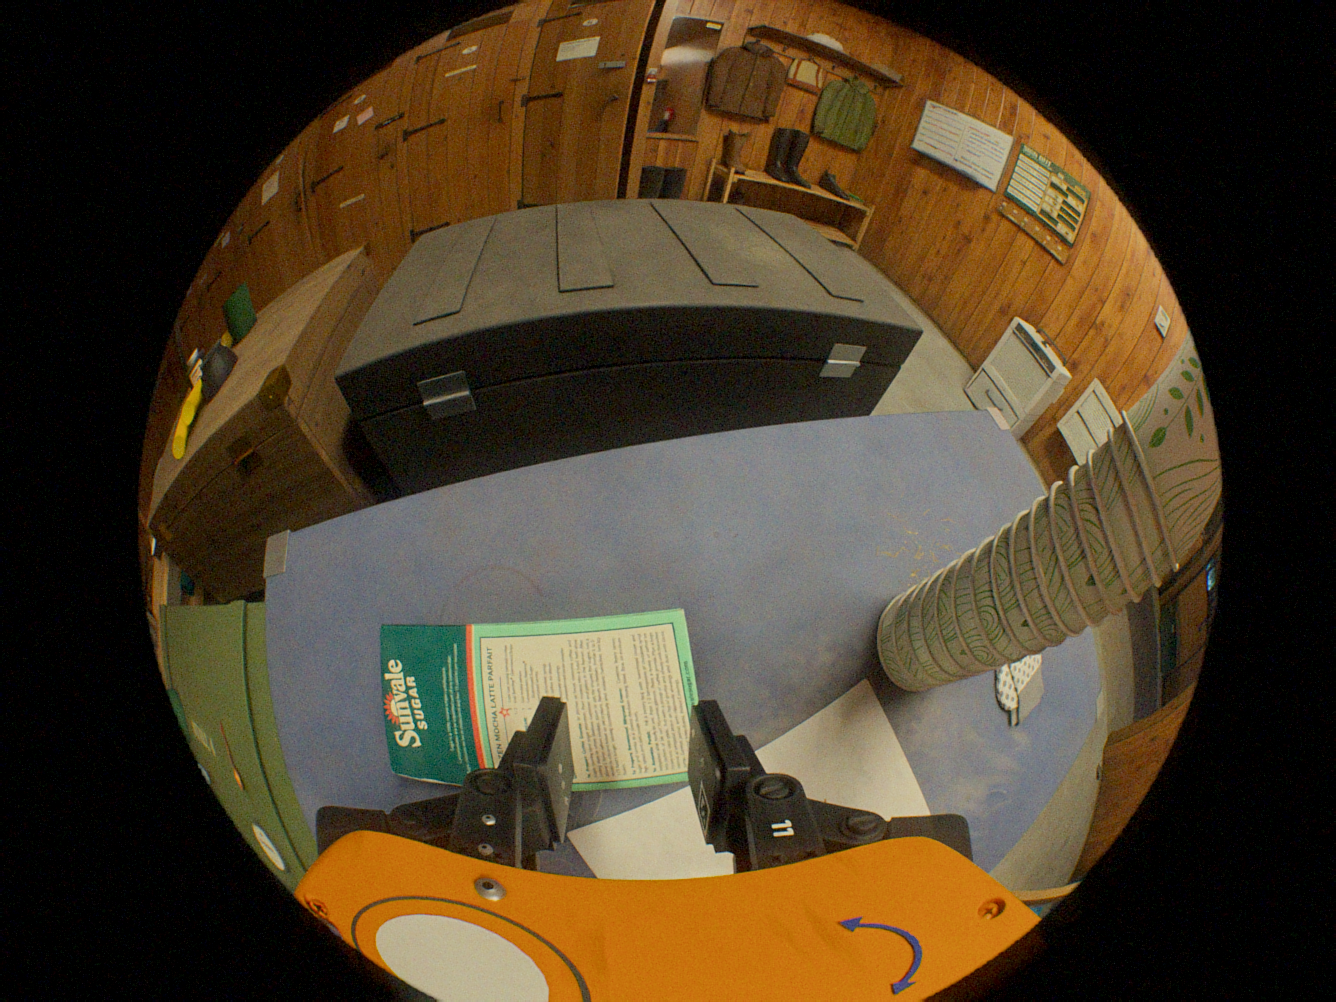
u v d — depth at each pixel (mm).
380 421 430
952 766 204
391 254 1230
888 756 208
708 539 271
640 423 624
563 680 173
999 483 359
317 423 398
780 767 202
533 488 270
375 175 725
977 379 1433
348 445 516
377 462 650
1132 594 63
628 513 272
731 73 996
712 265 496
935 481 335
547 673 174
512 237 516
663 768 160
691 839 173
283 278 818
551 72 606
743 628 245
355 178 649
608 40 435
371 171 683
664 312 443
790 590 261
